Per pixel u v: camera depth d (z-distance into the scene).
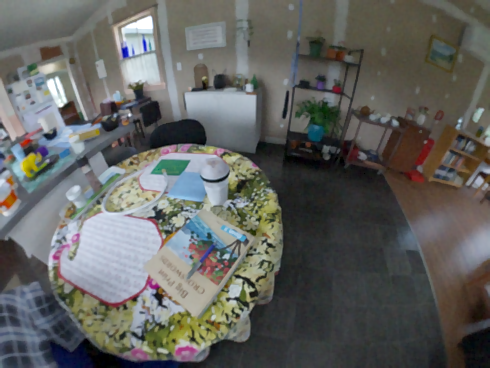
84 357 0.235
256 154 2.309
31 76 1.219
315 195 1.688
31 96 1.328
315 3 1.232
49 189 0.483
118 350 0.226
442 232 1.143
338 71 1.669
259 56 1.821
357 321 0.761
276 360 0.652
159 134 0.962
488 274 0.468
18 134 1.165
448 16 0.660
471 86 0.963
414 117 1.621
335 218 1.446
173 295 0.342
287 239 1.307
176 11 1.573
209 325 0.301
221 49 1.857
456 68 0.968
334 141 1.847
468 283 0.631
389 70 1.421
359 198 1.631
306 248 1.234
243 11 1.481
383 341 0.614
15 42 0.837
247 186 0.682
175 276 0.381
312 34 1.483
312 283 1.013
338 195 1.678
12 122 1.041
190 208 0.596
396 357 0.507
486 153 1.122
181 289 0.356
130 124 0.917
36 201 0.423
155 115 2.537
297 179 1.891
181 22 1.675
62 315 0.285
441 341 0.450
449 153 1.455
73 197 0.519
